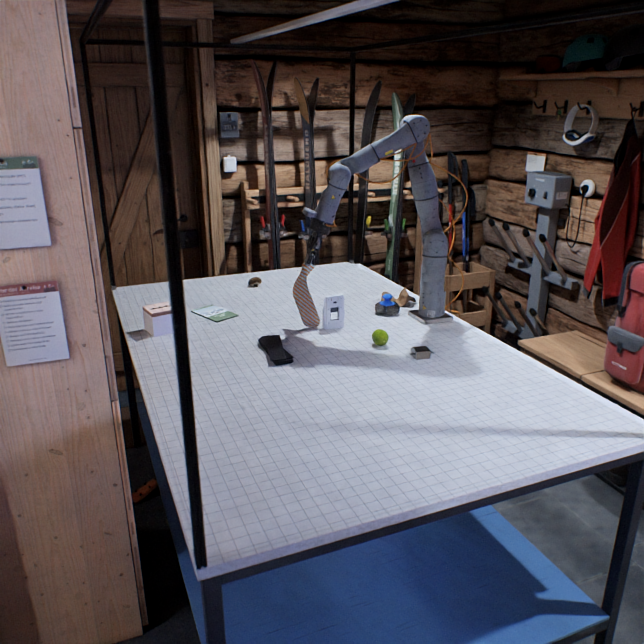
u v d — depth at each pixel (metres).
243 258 3.428
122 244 3.285
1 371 1.543
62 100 1.396
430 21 3.402
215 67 3.050
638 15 2.703
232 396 1.767
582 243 3.215
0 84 1.342
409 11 3.315
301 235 3.347
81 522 1.763
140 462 2.900
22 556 1.730
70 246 1.506
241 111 3.242
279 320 2.362
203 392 1.790
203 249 3.423
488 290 3.814
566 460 1.458
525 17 3.420
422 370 1.934
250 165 3.296
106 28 2.919
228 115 3.082
